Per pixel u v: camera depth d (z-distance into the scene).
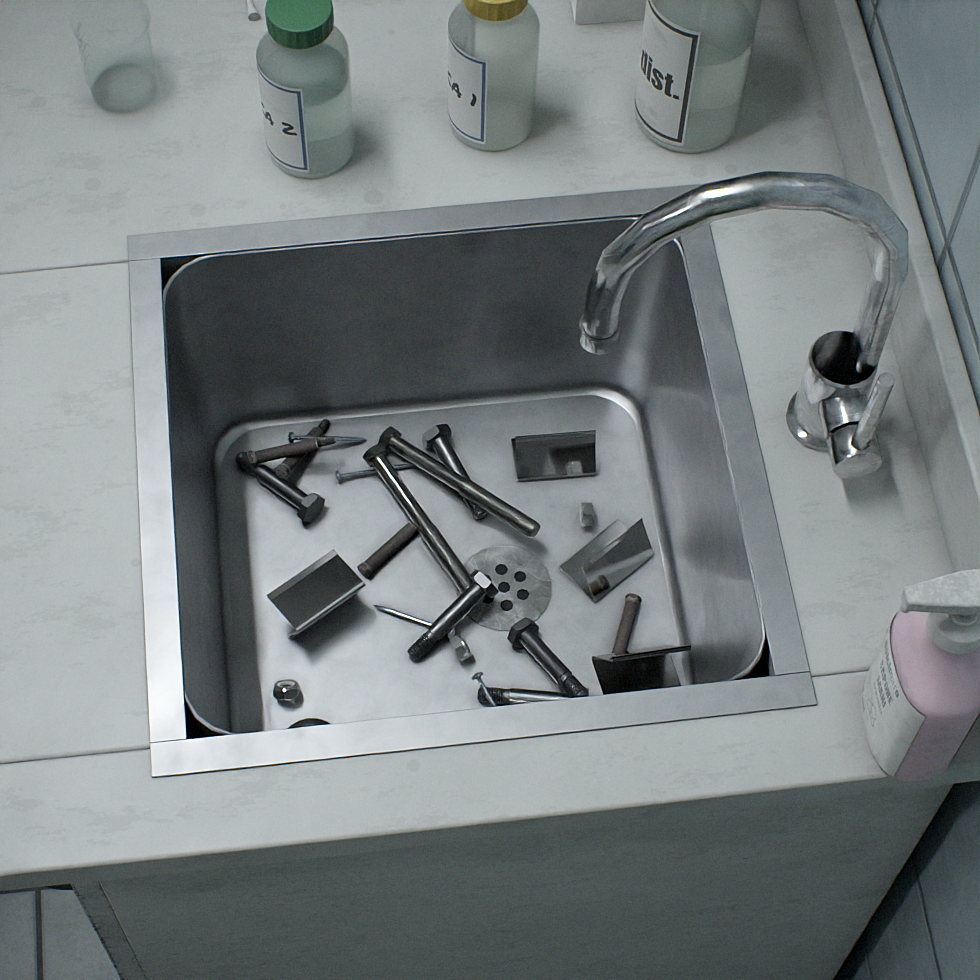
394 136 1.398
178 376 1.351
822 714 1.187
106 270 1.337
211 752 1.165
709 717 1.185
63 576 1.223
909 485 1.266
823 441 1.273
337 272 1.377
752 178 1.061
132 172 1.379
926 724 1.090
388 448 1.491
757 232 1.363
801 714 1.187
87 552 1.231
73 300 1.324
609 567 1.433
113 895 1.244
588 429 1.512
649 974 1.563
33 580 1.221
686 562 1.408
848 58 1.347
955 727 1.093
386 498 1.479
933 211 1.256
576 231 1.372
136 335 1.309
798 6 1.465
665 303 1.408
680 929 1.464
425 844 1.169
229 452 1.496
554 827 1.172
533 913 1.383
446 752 1.171
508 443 1.505
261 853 1.148
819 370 1.277
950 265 1.234
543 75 1.429
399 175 1.381
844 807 1.271
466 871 1.286
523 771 1.166
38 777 1.157
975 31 1.141
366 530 1.466
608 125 1.407
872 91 1.323
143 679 1.190
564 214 1.365
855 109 1.344
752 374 1.305
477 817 1.151
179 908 1.281
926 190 1.265
